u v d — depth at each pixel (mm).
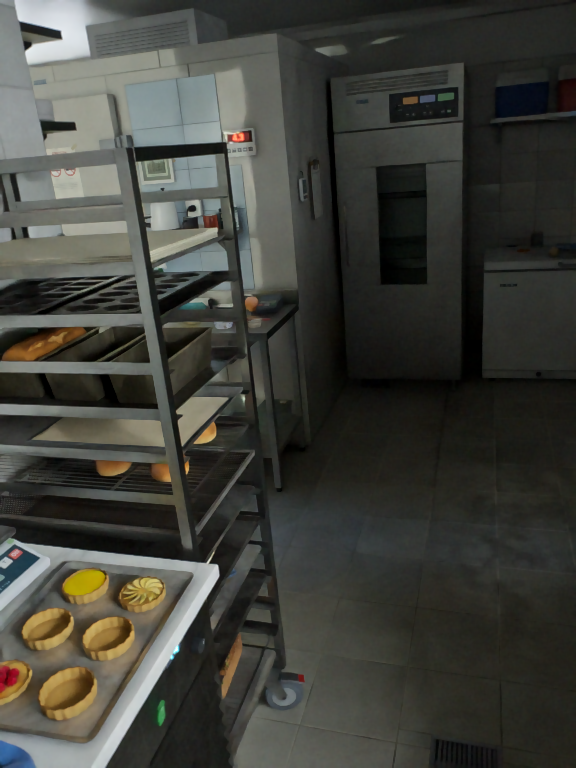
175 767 1216
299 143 3437
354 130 3893
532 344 4313
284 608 2484
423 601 2453
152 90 3288
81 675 1035
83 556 1369
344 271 4213
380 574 2627
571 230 4625
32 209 1640
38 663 1080
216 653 1590
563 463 3349
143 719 1085
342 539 2881
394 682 2101
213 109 3237
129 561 1337
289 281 3465
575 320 4180
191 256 3565
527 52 4306
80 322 1237
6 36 1679
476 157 4624
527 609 2364
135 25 3637
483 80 4435
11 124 1703
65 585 1241
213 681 1397
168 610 1177
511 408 4057
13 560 1289
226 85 3183
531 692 2018
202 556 1482
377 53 4560
